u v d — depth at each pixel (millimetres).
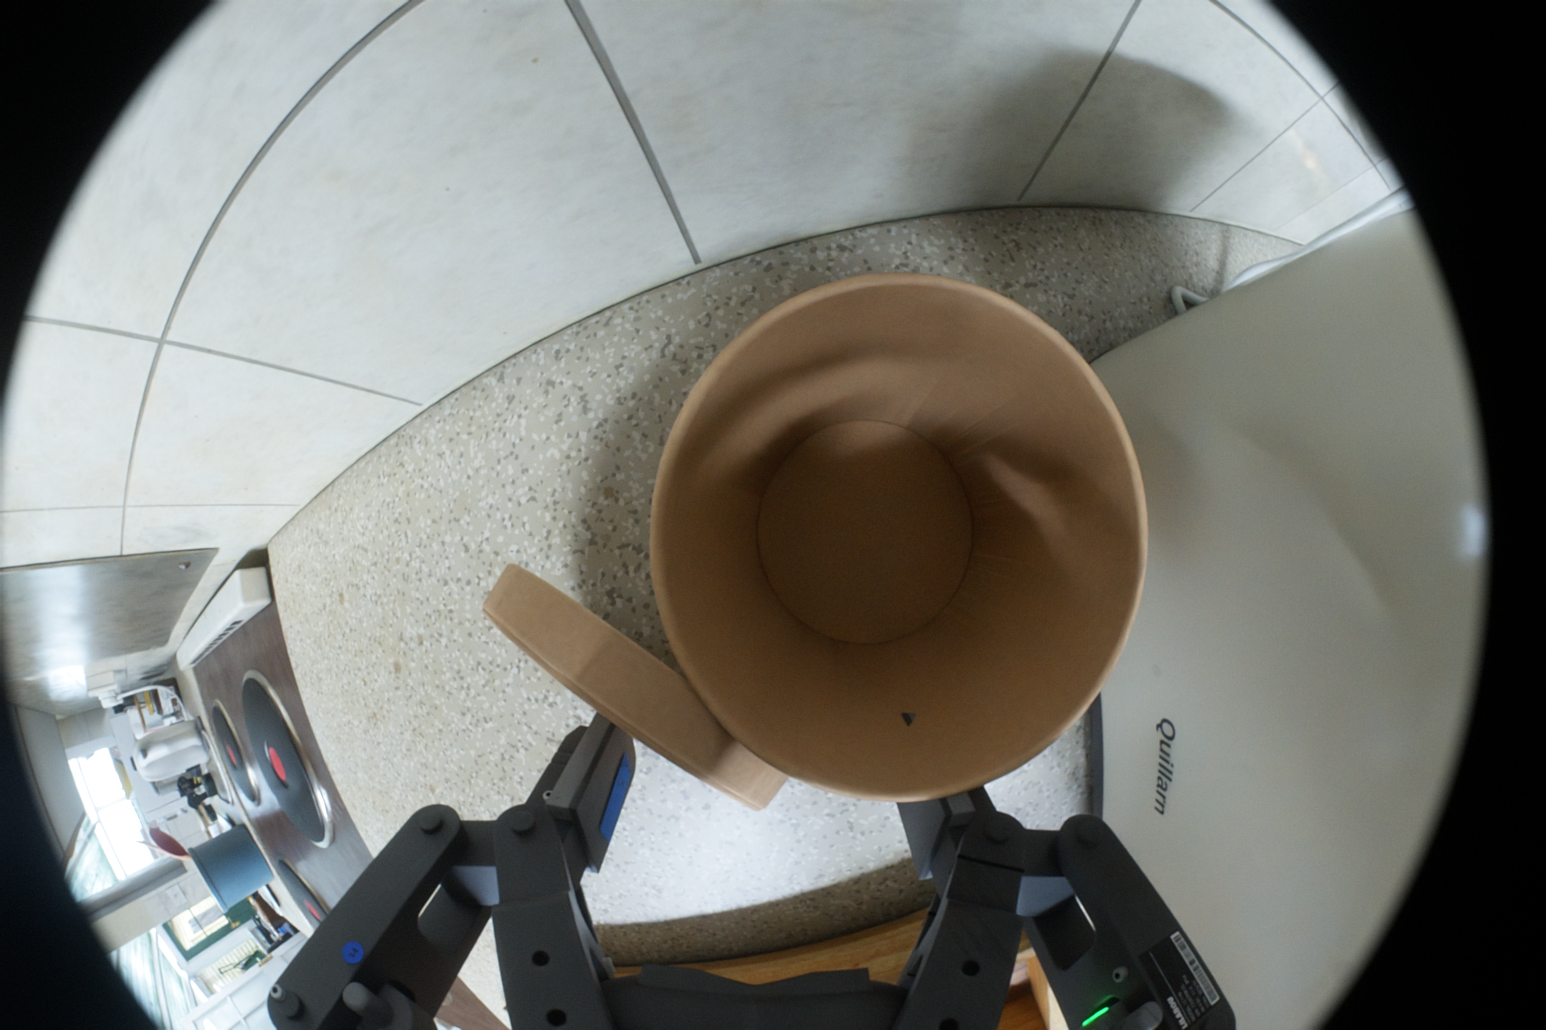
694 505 88
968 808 66
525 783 177
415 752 188
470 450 171
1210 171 70
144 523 79
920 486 139
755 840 162
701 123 83
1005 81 65
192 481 96
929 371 99
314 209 51
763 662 103
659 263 146
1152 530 84
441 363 151
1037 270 134
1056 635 83
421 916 50
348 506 187
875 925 157
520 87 53
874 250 144
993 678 94
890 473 140
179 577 147
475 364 165
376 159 51
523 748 175
